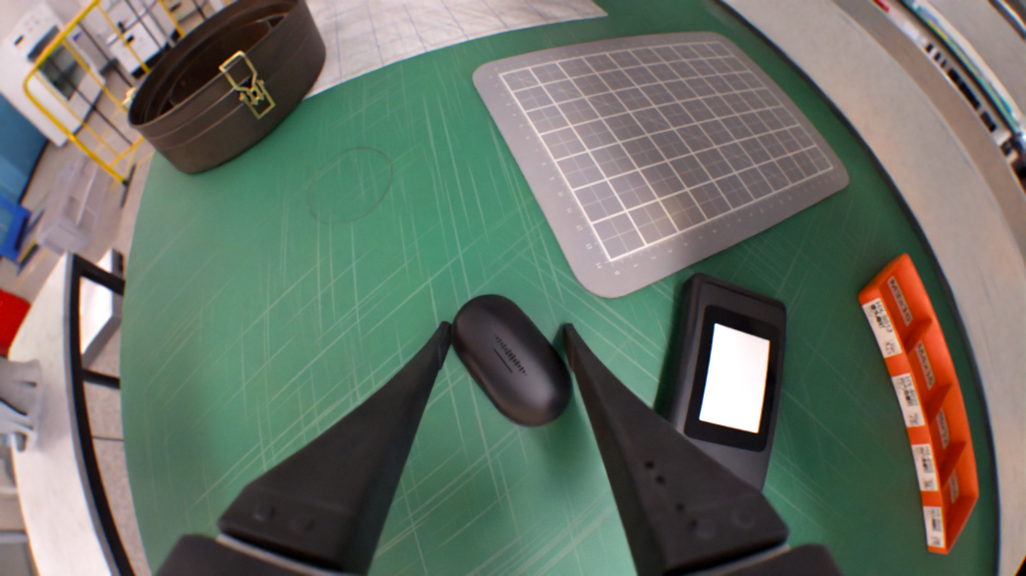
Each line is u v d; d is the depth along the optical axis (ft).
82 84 5.869
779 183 0.695
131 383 0.565
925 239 0.722
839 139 0.776
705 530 0.164
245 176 0.777
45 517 0.496
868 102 0.622
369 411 0.307
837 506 0.418
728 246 0.635
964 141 0.430
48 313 0.937
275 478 0.202
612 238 0.650
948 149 0.409
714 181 0.697
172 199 0.778
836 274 0.607
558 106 0.790
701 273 0.565
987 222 0.334
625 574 0.432
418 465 0.519
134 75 6.257
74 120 5.848
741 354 0.504
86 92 6.210
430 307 0.621
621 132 0.753
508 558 0.456
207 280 0.664
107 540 0.592
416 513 0.488
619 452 0.264
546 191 0.695
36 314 0.940
